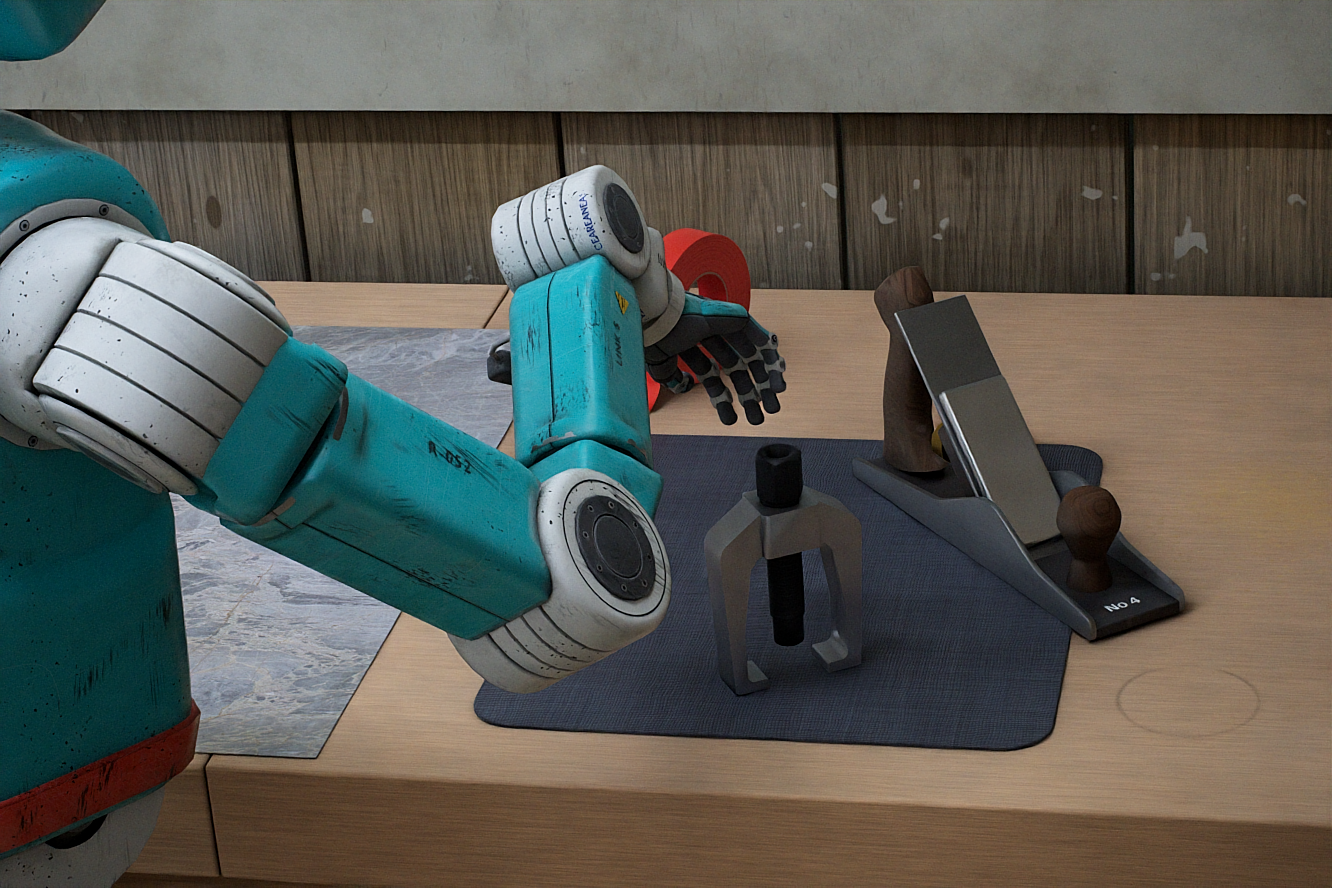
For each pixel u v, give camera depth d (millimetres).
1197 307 2098
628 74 2155
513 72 2172
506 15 2154
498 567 1336
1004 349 2058
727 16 2122
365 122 2233
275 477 1263
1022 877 1575
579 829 1617
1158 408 1961
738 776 1602
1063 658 1683
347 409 1288
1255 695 1639
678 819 1602
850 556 1663
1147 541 1802
